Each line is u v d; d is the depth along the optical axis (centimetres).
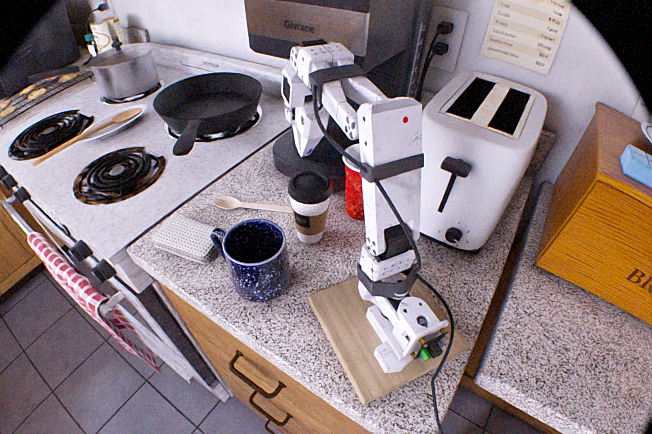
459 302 45.5
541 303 45.3
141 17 100.0
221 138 71.9
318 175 46.4
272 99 84.4
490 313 94.0
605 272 41.8
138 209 57.7
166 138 72.9
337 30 38.5
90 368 131.3
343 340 40.2
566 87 51.0
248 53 87.2
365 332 40.8
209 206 58.0
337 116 30.4
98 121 75.5
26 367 130.0
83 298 62.8
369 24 36.8
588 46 44.0
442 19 55.5
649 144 40.4
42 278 160.8
